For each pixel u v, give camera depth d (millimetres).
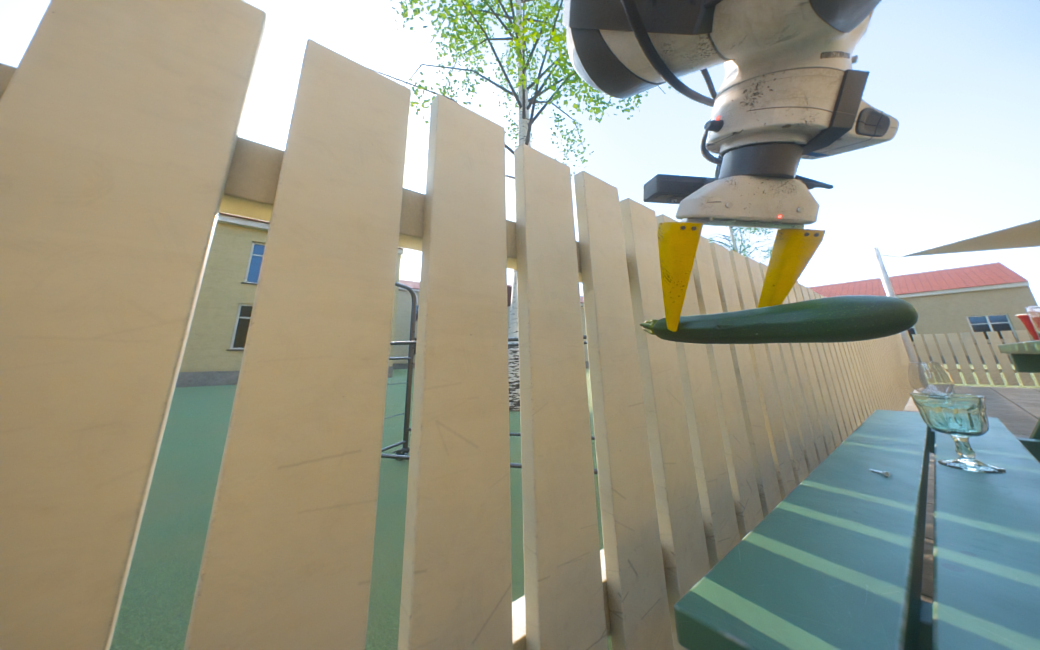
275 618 205
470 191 383
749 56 238
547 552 337
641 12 213
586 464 398
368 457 257
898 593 286
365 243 293
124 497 180
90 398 180
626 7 201
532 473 350
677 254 294
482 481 311
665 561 472
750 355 834
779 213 284
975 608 268
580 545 365
